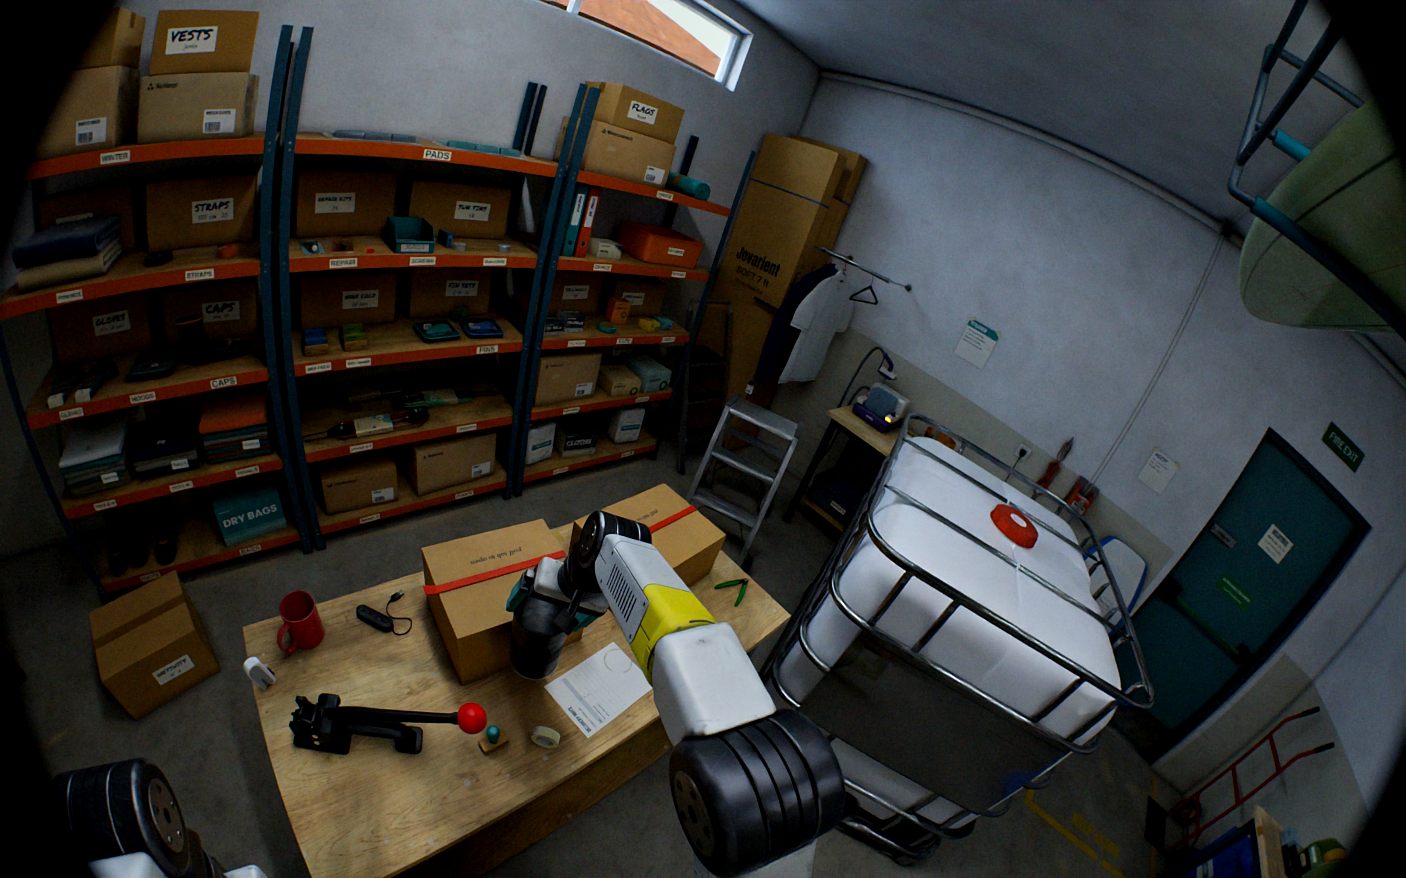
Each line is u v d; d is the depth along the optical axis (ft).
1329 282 1.600
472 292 6.610
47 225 1.521
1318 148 0.945
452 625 2.549
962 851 4.917
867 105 8.947
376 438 5.610
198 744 2.764
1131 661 7.368
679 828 4.546
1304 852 1.858
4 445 1.773
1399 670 2.113
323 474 5.450
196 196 2.895
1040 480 8.163
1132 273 6.336
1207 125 3.162
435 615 2.992
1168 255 5.792
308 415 5.375
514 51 5.223
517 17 4.901
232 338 4.112
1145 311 6.315
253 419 4.192
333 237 4.502
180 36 1.608
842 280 9.099
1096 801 5.873
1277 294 2.404
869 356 10.298
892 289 9.629
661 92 7.287
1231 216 4.483
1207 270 5.339
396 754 2.198
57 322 2.027
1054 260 7.283
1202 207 5.014
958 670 3.646
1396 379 2.818
